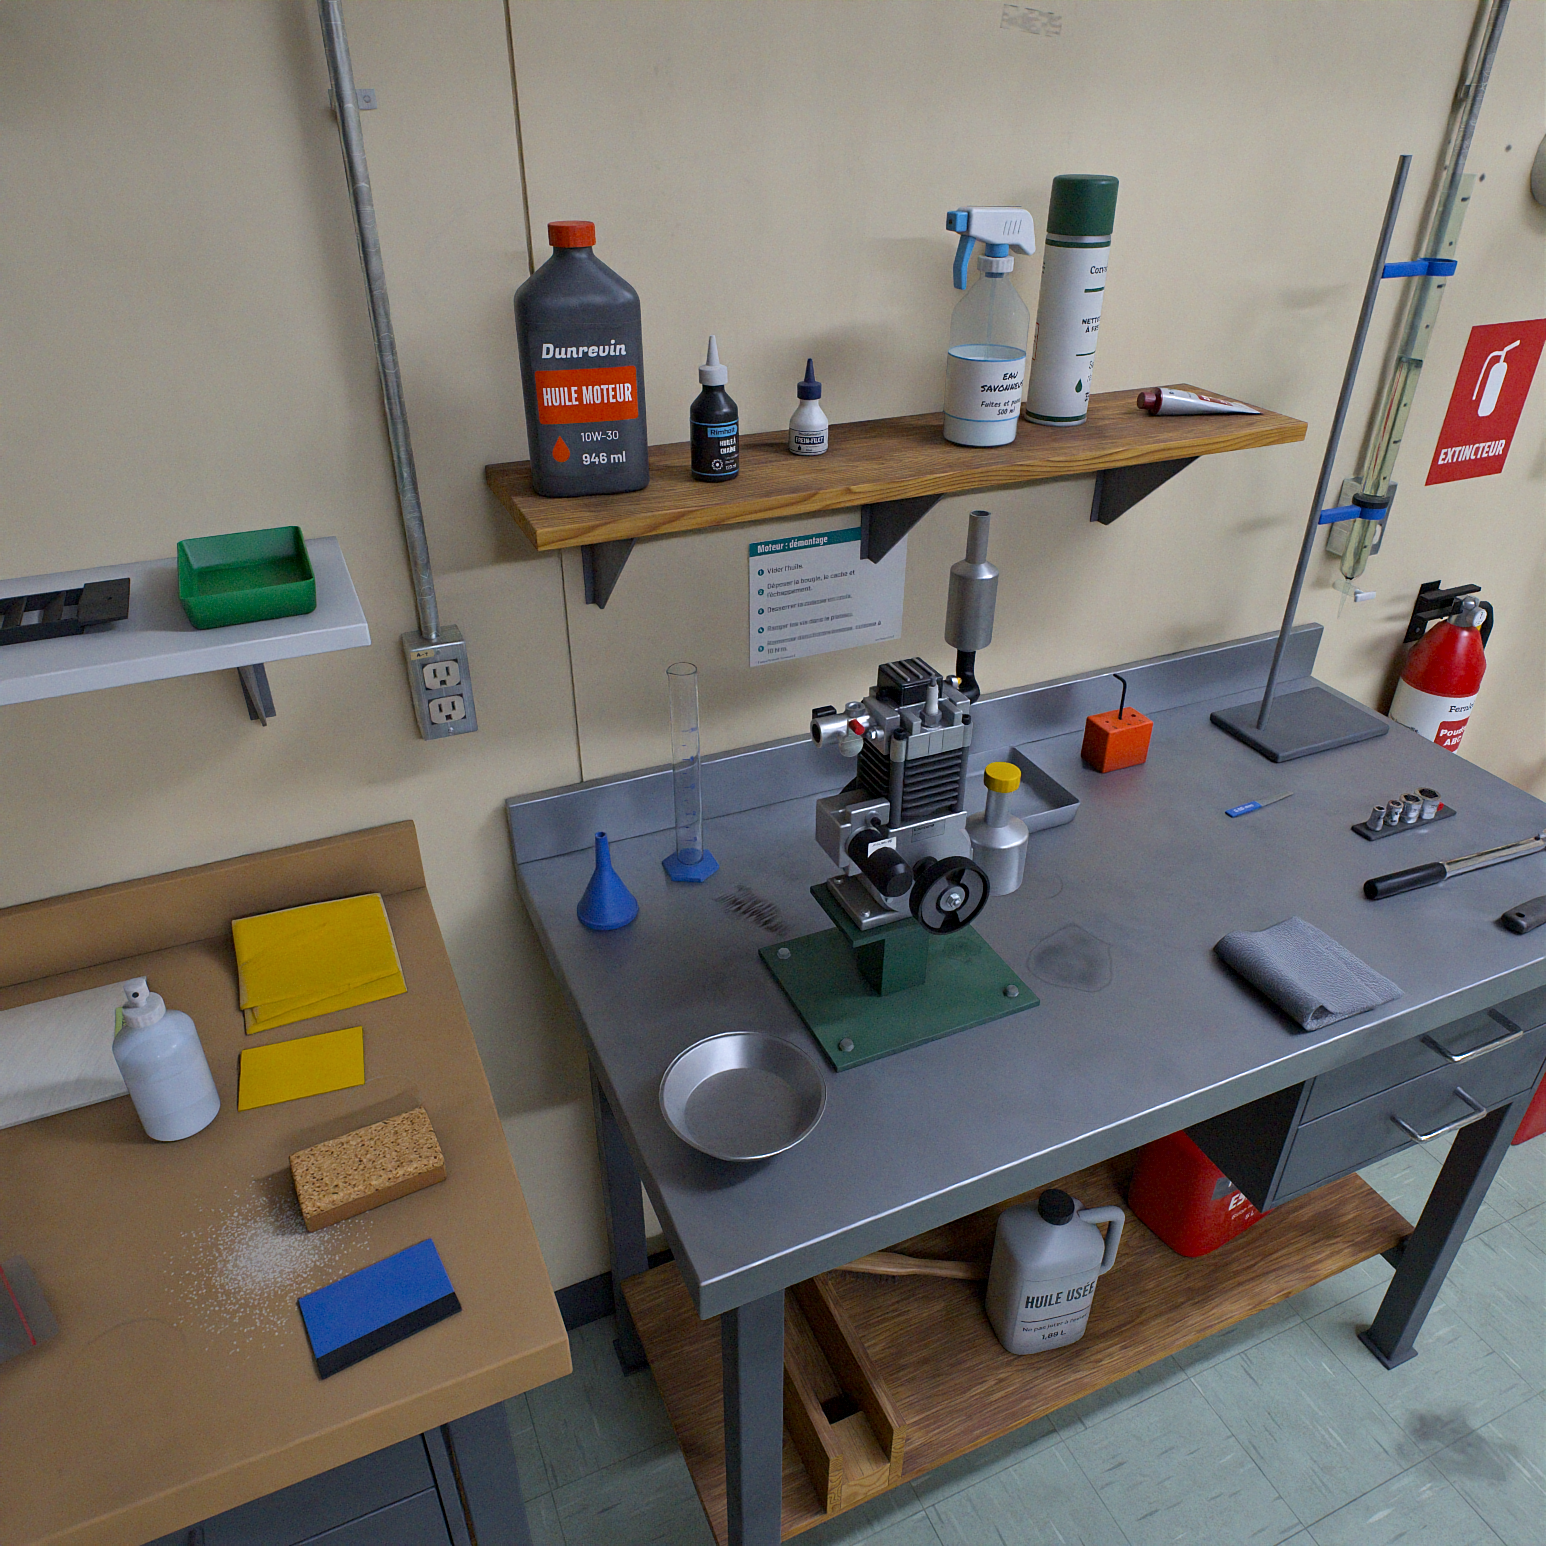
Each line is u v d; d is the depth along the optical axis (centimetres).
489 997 143.5
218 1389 80.2
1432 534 174.5
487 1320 84.7
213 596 89.6
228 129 91.5
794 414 113.8
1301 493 159.1
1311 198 136.5
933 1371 152.4
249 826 120.0
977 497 137.5
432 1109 101.7
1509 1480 162.2
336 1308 85.1
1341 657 179.7
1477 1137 153.1
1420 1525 157.1
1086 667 158.2
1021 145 118.8
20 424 95.2
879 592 137.9
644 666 130.0
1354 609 175.4
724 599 130.1
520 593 119.9
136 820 114.9
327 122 93.9
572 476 102.2
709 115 105.3
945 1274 162.3
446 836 130.1
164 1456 76.4
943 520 137.1
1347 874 131.6
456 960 138.8
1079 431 122.6
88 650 87.9
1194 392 137.3
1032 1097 103.1
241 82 90.4
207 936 120.9
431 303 103.4
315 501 107.4
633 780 133.4
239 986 114.1
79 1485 74.8
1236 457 151.1
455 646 115.0
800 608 134.4
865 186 114.3
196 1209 92.7
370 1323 84.1
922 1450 143.7
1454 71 136.1
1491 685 200.0
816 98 108.4
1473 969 117.9
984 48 112.5
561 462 101.4
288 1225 91.5
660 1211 95.2
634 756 135.2
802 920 124.2
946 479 110.5
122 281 93.4
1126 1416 169.6
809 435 113.3
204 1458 76.3
